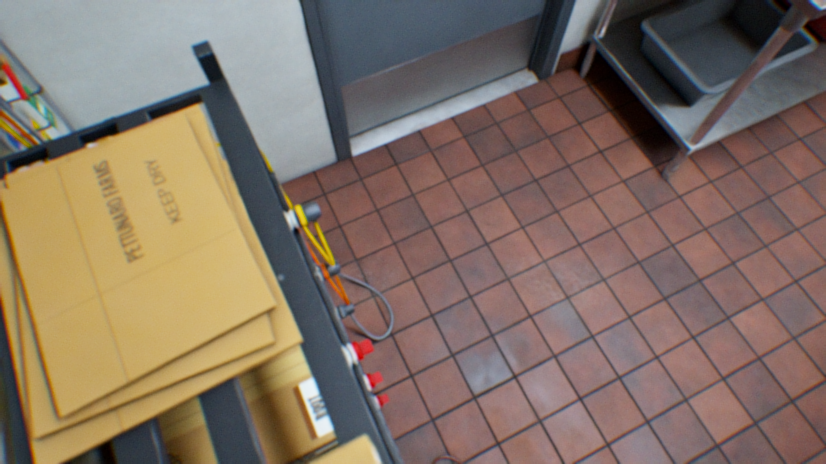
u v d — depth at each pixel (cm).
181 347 66.1
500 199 208.8
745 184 211.7
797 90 200.8
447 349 183.1
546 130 223.4
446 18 186.7
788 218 205.0
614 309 189.2
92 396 63.5
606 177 213.3
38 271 70.5
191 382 66.4
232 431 64.9
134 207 74.7
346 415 65.7
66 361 65.3
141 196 75.5
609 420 172.9
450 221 204.6
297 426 81.8
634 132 222.8
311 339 69.8
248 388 84.3
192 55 143.3
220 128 84.7
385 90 204.4
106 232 73.0
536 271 195.6
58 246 72.1
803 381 178.2
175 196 75.5
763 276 194.7
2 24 115.0
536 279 194.3
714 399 175.8
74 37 124.5
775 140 221.0
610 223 204.6
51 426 63.1
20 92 99.1
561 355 182.1
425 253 198.8
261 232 76.6
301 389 84.2
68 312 68.1
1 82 99.0
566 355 182.1
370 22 172.2
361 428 65.0
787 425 172.2
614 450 168.9
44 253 71.7
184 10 131.4
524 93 232.0
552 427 172.0
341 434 64.7
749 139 221.2
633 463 167.2
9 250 74.3
